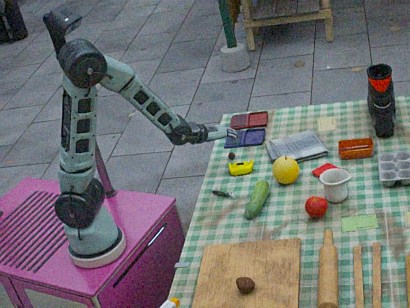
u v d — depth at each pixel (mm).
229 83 4573
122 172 3830
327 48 4745
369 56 4483
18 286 2167
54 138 4420
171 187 3579
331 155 2165
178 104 4454
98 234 2041
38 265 2152
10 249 2266
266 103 4194
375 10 5215
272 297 1634
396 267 1649
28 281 2121
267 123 2444
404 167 1995
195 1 6401
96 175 3865
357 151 2099
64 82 1836
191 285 1764
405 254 1682
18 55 6170
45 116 4772
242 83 4528
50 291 2080
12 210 2491
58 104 4910
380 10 5194
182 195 3489
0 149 4460
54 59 5824
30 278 2101
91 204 1990
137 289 2175
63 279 2061
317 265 1724
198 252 1879
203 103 4386
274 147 2251
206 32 5562
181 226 2388
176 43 5485
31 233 2326
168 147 3970
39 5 7659
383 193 1927
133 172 3803
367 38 4758
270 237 1868
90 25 6472
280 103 4153
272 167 2180
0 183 4038
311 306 1600
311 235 1835
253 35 5272
